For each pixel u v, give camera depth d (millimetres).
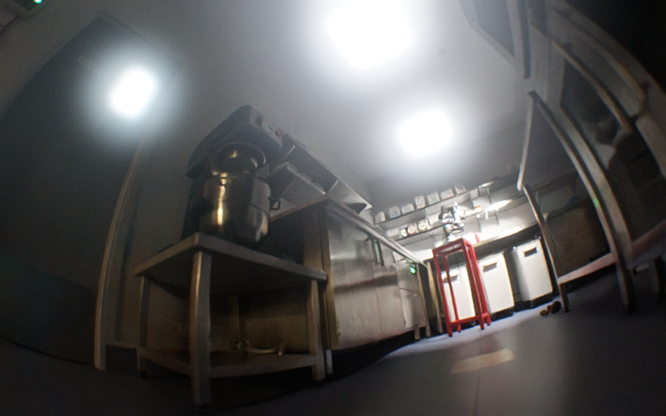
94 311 719
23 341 341
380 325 1333
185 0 1457
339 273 1151
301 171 2388
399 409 459
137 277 923
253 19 1786
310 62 2282
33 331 410
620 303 429
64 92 756
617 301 476
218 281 986
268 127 1202
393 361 1258
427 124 3173
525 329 993
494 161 3214
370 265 1495
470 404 365
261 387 832
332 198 1290
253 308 1280
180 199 1282
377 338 1247
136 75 1980
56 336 504
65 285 636
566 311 891
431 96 2737
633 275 631
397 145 3533
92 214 856
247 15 1739
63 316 574
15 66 384
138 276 914
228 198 926
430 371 800
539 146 955
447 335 2113
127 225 954
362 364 1331
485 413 295
